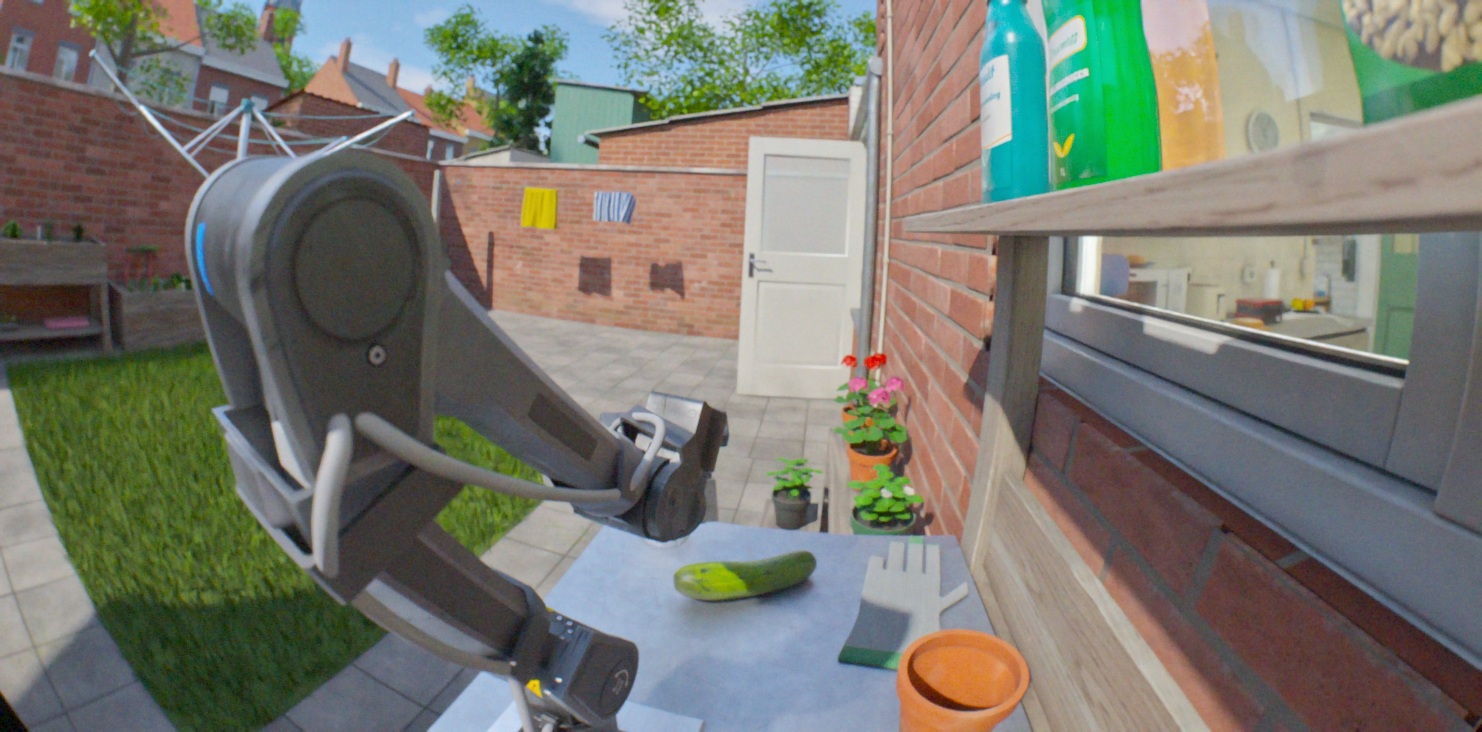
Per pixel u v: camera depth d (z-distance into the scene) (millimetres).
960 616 400
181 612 512
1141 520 266
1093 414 421
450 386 153
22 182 1088
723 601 444
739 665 346
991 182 442
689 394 3641
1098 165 257
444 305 153
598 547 523
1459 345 75
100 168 1849
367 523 98
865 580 479
